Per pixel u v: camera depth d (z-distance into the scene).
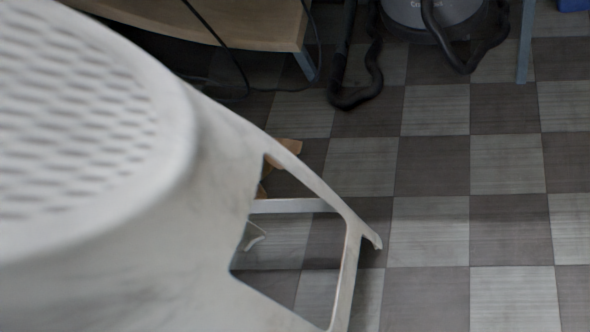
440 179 0.894
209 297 0.356
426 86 1.032
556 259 0.790
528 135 0.943
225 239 0.358
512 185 0.878
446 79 1.041
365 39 1.129
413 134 0.958
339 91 1.037
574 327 0.726
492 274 0.781
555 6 1.164
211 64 1.091
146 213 0.297
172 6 0.970
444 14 0.970
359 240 0.690
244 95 1.011
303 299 0.773
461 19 1.004
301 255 0.817
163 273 0.322
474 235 0.823
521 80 1.008
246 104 1.025
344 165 0.922
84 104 0.333
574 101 0.987
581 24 1.122
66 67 0.347
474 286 0.770
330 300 0.769
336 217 0.857
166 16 0.956
